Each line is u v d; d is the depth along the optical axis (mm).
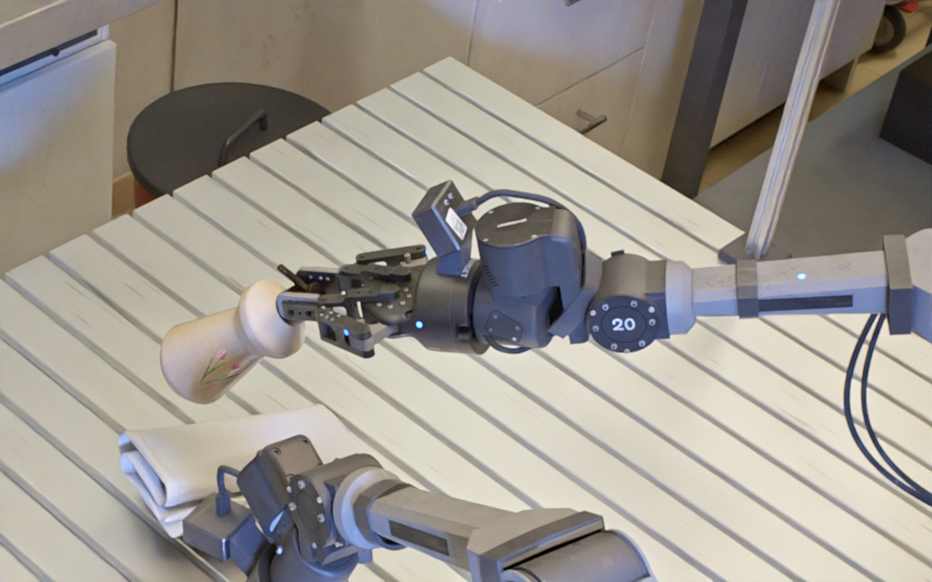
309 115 2980
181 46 3295
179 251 2148
